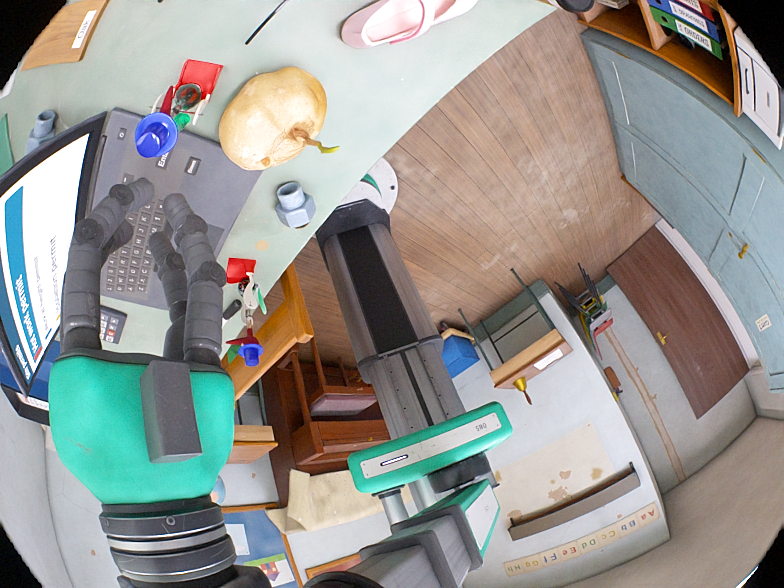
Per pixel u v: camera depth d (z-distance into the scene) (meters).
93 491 0.059
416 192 1.427
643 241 2.635
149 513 0.066
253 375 0.625
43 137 0.133
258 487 1.755
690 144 0.736
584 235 2.238
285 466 1.756
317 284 1.712
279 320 0.594
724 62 0.280
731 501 0.821
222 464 0.115
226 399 0.118
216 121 0.287
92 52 0.119
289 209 0.389
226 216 0.384
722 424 1.740
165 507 0.072
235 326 0.594
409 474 0.558
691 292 2.166
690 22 0.235
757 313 0.759
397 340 0.985
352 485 1.825
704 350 1.970
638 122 1.024
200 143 0.288
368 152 0.401
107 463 0.063
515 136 1.302
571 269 2.640
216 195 0.352
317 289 1.745
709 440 1.813
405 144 1.197
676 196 1.151
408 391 0.904
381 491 0.666
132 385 0.080
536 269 2.405
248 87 0.227
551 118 1.249
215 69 0.234
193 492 0.085
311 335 0.543
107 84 0.170
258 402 2.203
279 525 1.607
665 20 0.366
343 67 0.291
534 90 1.099
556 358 2.128
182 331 0.152
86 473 0.058
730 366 1.691
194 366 0.112
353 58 0.285
